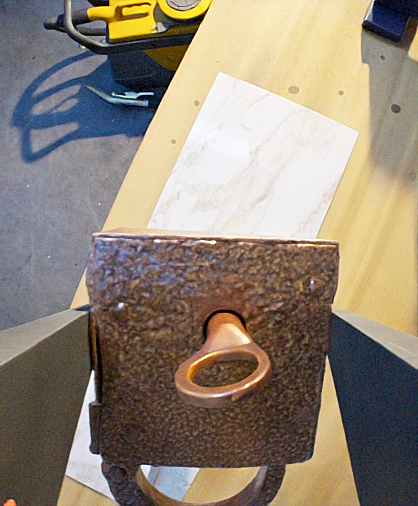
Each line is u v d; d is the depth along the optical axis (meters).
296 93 0.320
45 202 1.281
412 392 0.059
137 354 0.108
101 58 1.257
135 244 0.106
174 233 0.109
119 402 0.110
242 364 0.109
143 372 0.109
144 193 0.334
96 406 0.110
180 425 0.110
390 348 0.071
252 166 0.324
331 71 0.316
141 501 0.116
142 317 0.107
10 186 1.294
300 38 0.319
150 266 0.106
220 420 0.110
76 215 1.270
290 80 0.320
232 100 0.324
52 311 1.283
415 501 0.054
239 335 0.091
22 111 1.288
